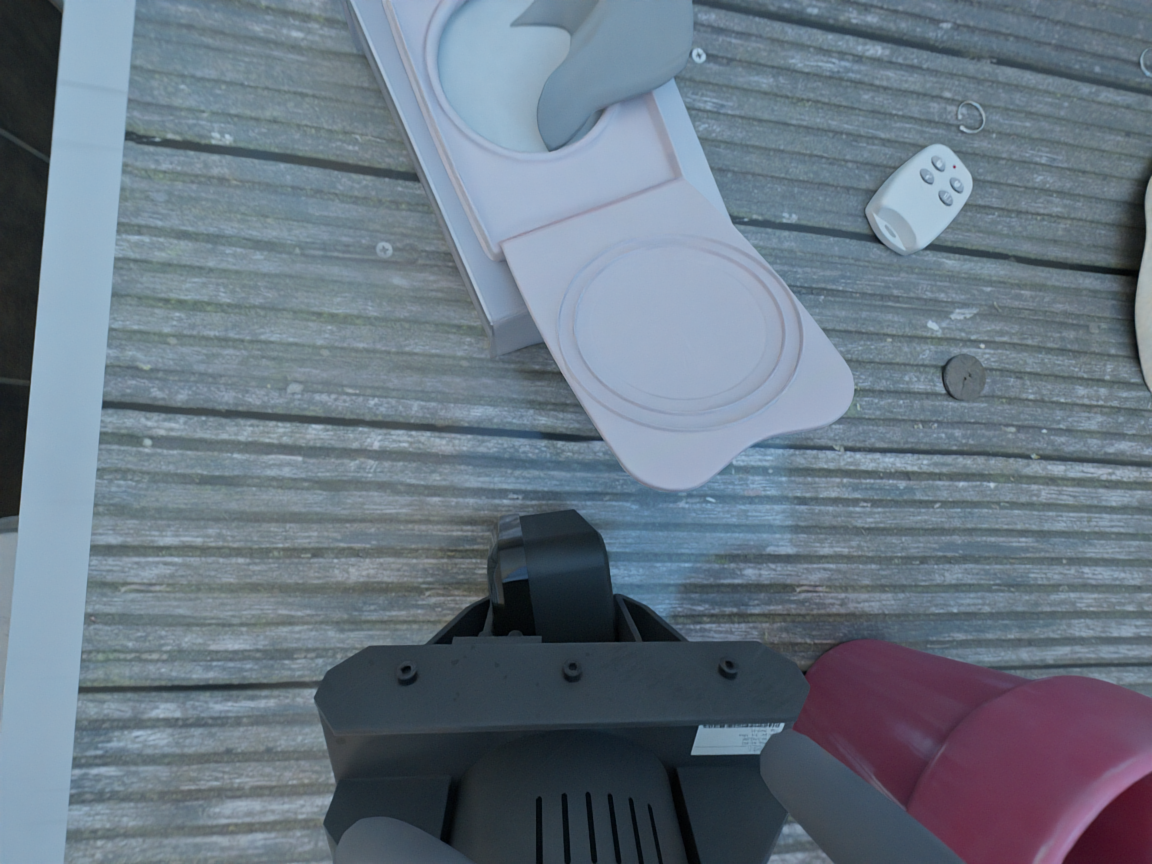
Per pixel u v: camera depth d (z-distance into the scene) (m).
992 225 0.276
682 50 0.168
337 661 0.214
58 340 0.202
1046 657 0.276
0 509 0.540
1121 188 0.292
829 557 0.255
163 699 0.203
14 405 0.555
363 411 0.218
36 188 0.581
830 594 0.254
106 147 0.207
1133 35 0.296
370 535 0.218
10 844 0.196
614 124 0.182
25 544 0.199
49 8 0.597
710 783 0.114
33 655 0.198
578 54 0.162
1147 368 0.287
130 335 0.204
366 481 0.218
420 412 0.222
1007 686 0.176
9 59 0.549
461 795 0.108
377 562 0.218
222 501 0.208
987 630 0.270
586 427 0.235
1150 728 0.136
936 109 0.272
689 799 0.111
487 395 0.228
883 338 0.263
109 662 0.200
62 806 0.199
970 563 0.269
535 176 0.177
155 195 0.207
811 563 0.253
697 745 0.114
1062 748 0.138
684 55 0.168
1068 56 0.288
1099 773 0.129
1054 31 0.286
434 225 0.225
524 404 0.230
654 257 0.158
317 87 0.218
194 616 0.206
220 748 0.206
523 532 0.176
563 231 0.165
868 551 0.259
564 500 0.232
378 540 0.218
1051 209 0.283
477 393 0.227
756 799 0.111
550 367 0.233
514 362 0.230
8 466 0.549
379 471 0.219
